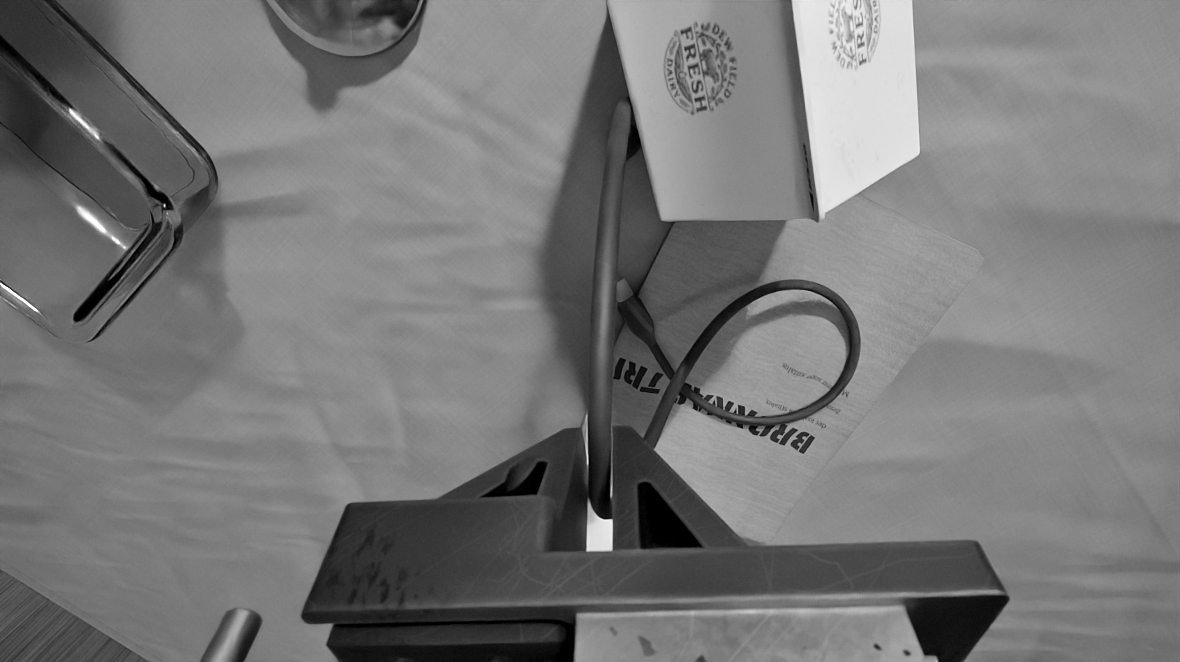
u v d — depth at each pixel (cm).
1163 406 31.0
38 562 44.5
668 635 6.9
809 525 36.6
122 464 39.3
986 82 25.1
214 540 41.8
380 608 7.2
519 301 31.5
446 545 7.8
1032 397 31.4
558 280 30.7
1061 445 32.5
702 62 14.7
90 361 35.7
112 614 46.6
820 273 28.9
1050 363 30.5
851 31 14.0
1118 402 31.1
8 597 79.1
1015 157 26.3
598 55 25.9
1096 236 27.5
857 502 35.5
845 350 30.7
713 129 15.4
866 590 6.8
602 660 6.7
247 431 37.1
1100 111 25.2
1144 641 38.5
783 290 29.5
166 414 37.0
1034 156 26.2
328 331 33.3
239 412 36.4
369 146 28.5
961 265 28.2
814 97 13.6
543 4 25.2
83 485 40.4
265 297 32.7
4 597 78.8
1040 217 27.3
